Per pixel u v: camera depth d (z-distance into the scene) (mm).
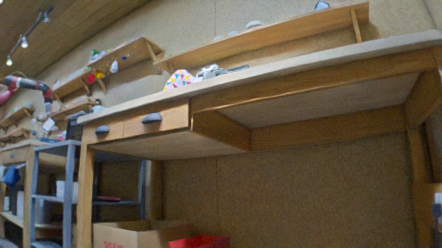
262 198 1194
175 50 1758
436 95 545
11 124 3521
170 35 1833
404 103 907
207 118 901
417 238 776
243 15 1543
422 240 747
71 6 2028
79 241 947
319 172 1097
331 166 1078
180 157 1375
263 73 684
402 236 845
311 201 1080
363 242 920
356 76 591
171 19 1885
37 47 2583
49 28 2283
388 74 551
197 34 1694
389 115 954
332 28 1212
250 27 1306
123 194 1657
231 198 1272
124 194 1652
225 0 1657
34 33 2312
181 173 1461
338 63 621
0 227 1582
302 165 1144
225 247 951
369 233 919
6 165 1736
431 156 836
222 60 1527
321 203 1056
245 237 1180
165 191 1485
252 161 1270
